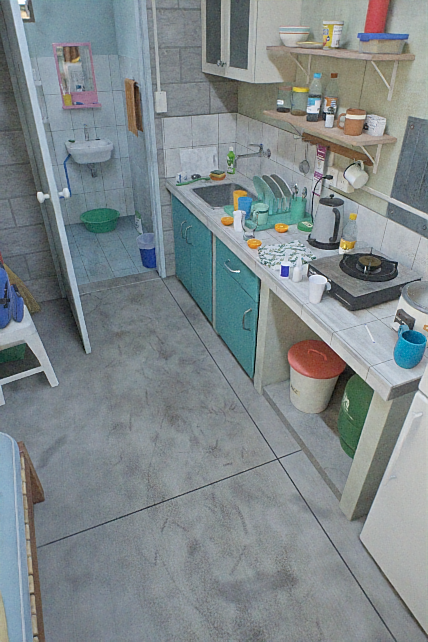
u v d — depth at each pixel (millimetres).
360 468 1599
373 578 1578
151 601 1515
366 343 1466
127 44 3364
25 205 2746
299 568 1610
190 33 2586
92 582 1566
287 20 2090
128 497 1855
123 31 3387
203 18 2523
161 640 1415
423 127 1603
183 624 1455
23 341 2536
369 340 1480
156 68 2609
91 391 2391
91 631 1434
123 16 3290
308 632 1434
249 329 2236
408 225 1784
